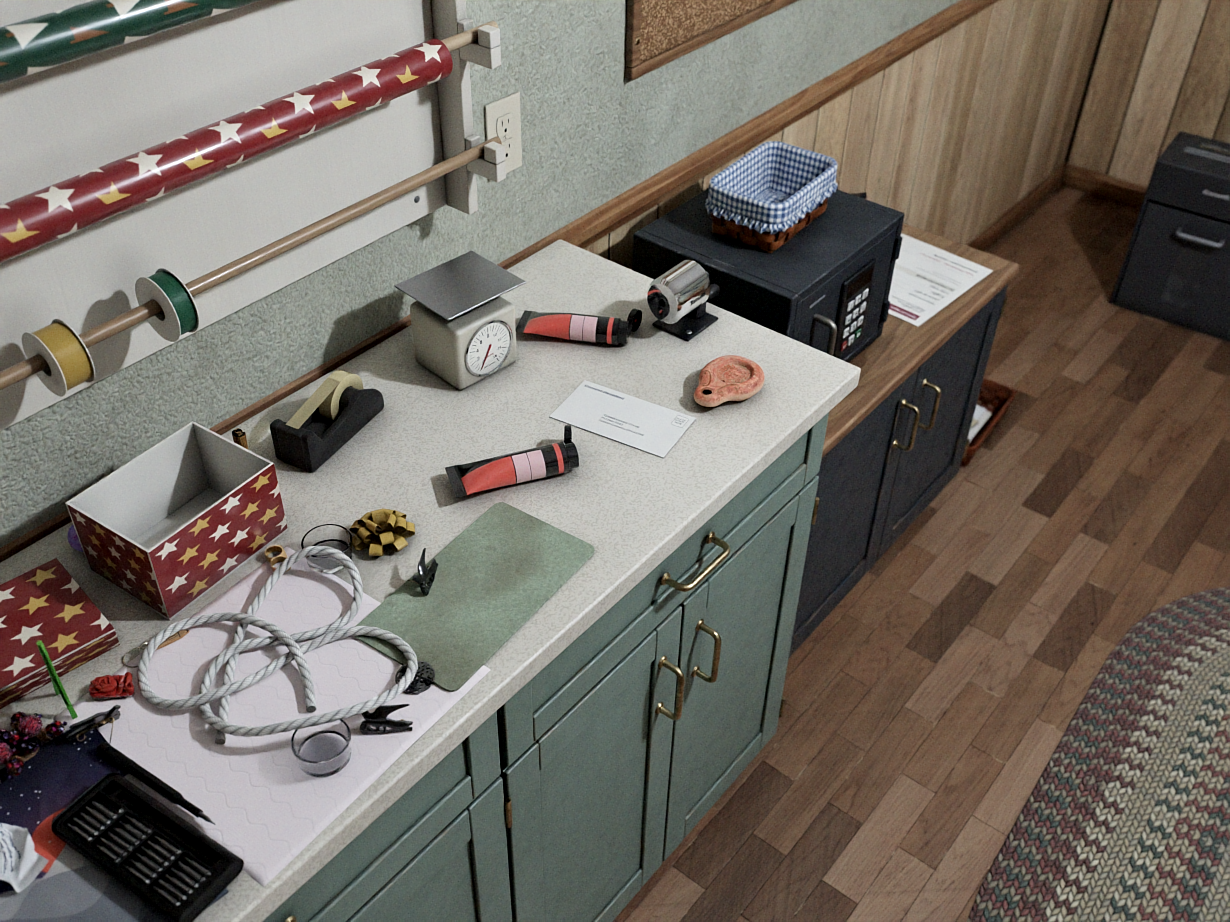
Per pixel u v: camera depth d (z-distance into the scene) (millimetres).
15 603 1244
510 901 1513
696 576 1473
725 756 1989
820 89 2406
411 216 1596
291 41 1329
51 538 1354
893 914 1991
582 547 1353
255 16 1279
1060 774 2207
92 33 1055
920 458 2479
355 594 1276
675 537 1386
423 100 1525
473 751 1267
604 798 1637
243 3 1167
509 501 1416
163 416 1446
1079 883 2037
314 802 1095
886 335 2206
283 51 1326
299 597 1291
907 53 2665
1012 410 3066
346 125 1442
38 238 1094
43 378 1196
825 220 2021
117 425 1398
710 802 2009
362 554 1344
